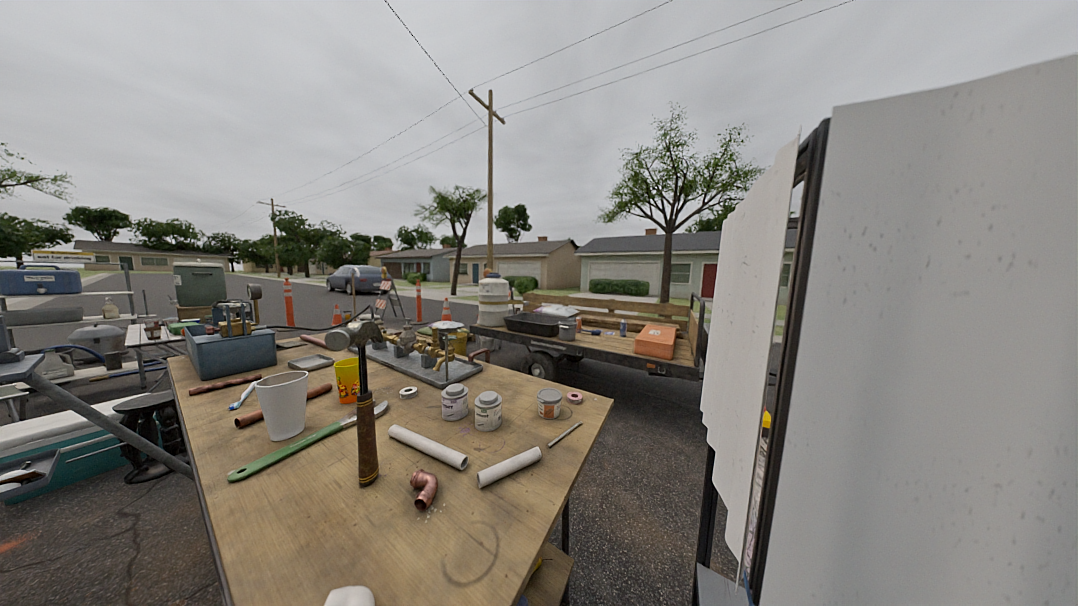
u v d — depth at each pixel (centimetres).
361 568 32.9
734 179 651.7
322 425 62.5
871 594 26.4
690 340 234.0
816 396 26.6
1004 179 20.3
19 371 82.9
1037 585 20.7
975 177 21.1
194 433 58.3
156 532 110.2
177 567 97.7
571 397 77.1
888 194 23.5
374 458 46.0
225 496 42.6
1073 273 18.9
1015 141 19.9
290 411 56.7
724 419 49.6
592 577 98.2
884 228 23.7
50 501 123.0
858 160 24.1
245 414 66.3
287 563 33.2
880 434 25.1
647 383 278.1
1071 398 19.3
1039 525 20.4
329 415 66.9
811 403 26.8
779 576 29.5
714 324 71.0
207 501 41.6
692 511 127.1
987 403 21.6
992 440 21.6
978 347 21.7
